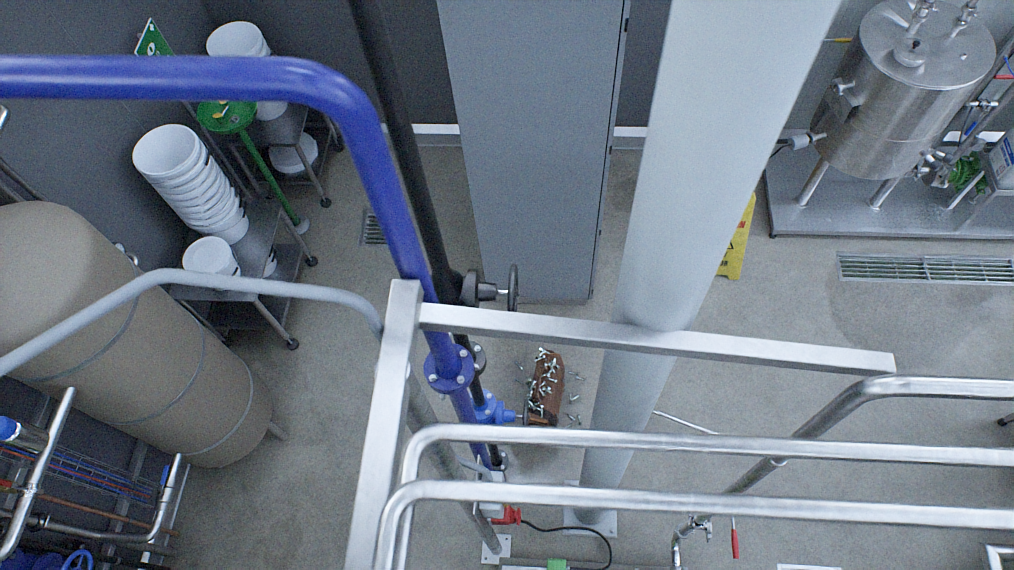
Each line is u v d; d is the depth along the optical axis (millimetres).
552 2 2021
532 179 2810
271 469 3496
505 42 2169
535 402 3256
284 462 3510
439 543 3282
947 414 3459
